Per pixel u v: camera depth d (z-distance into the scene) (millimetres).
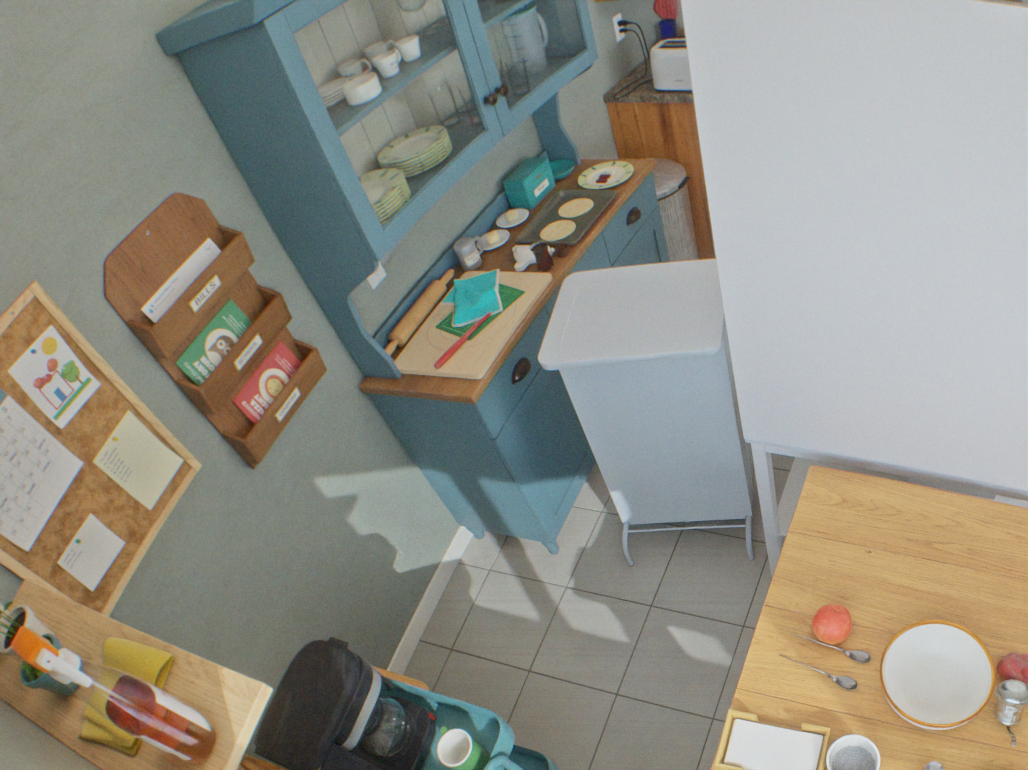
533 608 2420
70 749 679
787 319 1431
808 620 1553
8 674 729
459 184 1934
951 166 1049
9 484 850
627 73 2614
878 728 1444
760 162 1112
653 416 1982
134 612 1217
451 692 2273
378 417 1923
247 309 1330
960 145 1011
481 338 1830
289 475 1629
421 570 2313
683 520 2442
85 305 922
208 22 807
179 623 1354
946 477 1779
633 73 2619
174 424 1228
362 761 1225
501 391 1893
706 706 2262
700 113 1040
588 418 1966
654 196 2433
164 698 620
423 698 1508
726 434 2071
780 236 1248
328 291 1504
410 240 1818
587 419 1969
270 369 1452
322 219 1289
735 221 1234
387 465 2019
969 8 807
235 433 1403
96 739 680
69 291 876
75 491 1006
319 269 1436
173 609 1330
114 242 937
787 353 1518
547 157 2294
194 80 941
